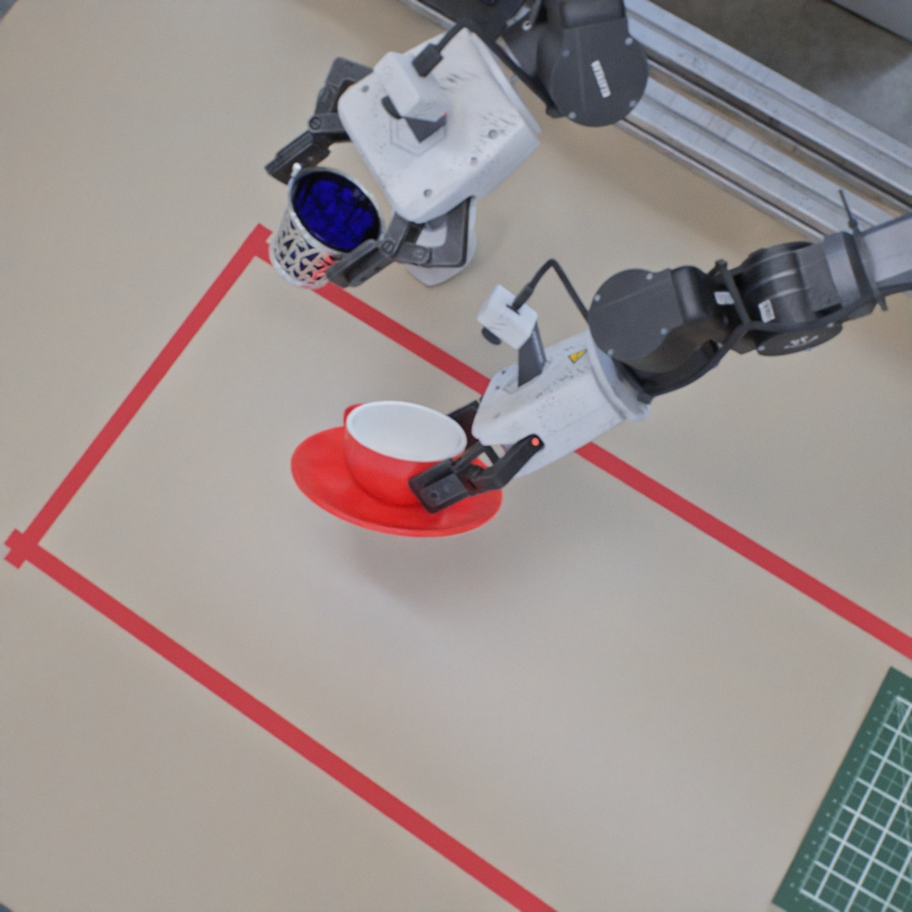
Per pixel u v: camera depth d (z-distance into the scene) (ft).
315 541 3.575
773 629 3.488
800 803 3.374
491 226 3.800
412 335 3.720
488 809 3.387
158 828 3.392
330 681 3.478
